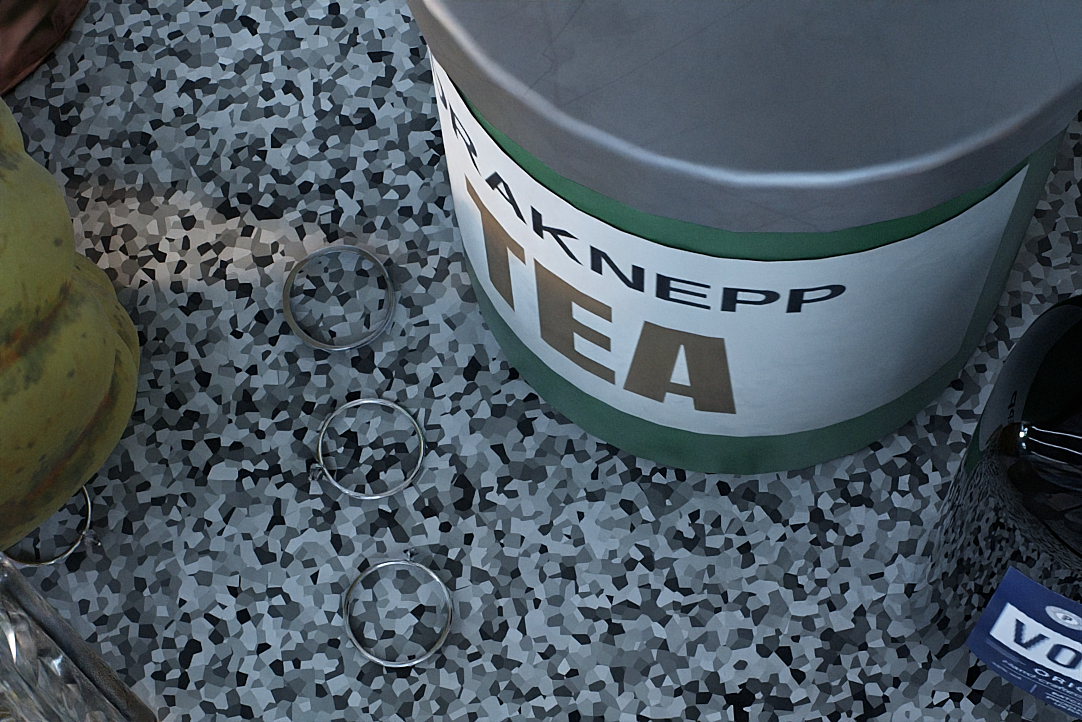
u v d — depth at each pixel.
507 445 0.423
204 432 0.424
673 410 0.388
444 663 0.411
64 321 0.361
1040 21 0.298
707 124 0.294
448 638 0.412
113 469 0.422
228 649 0.412
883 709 0.408
